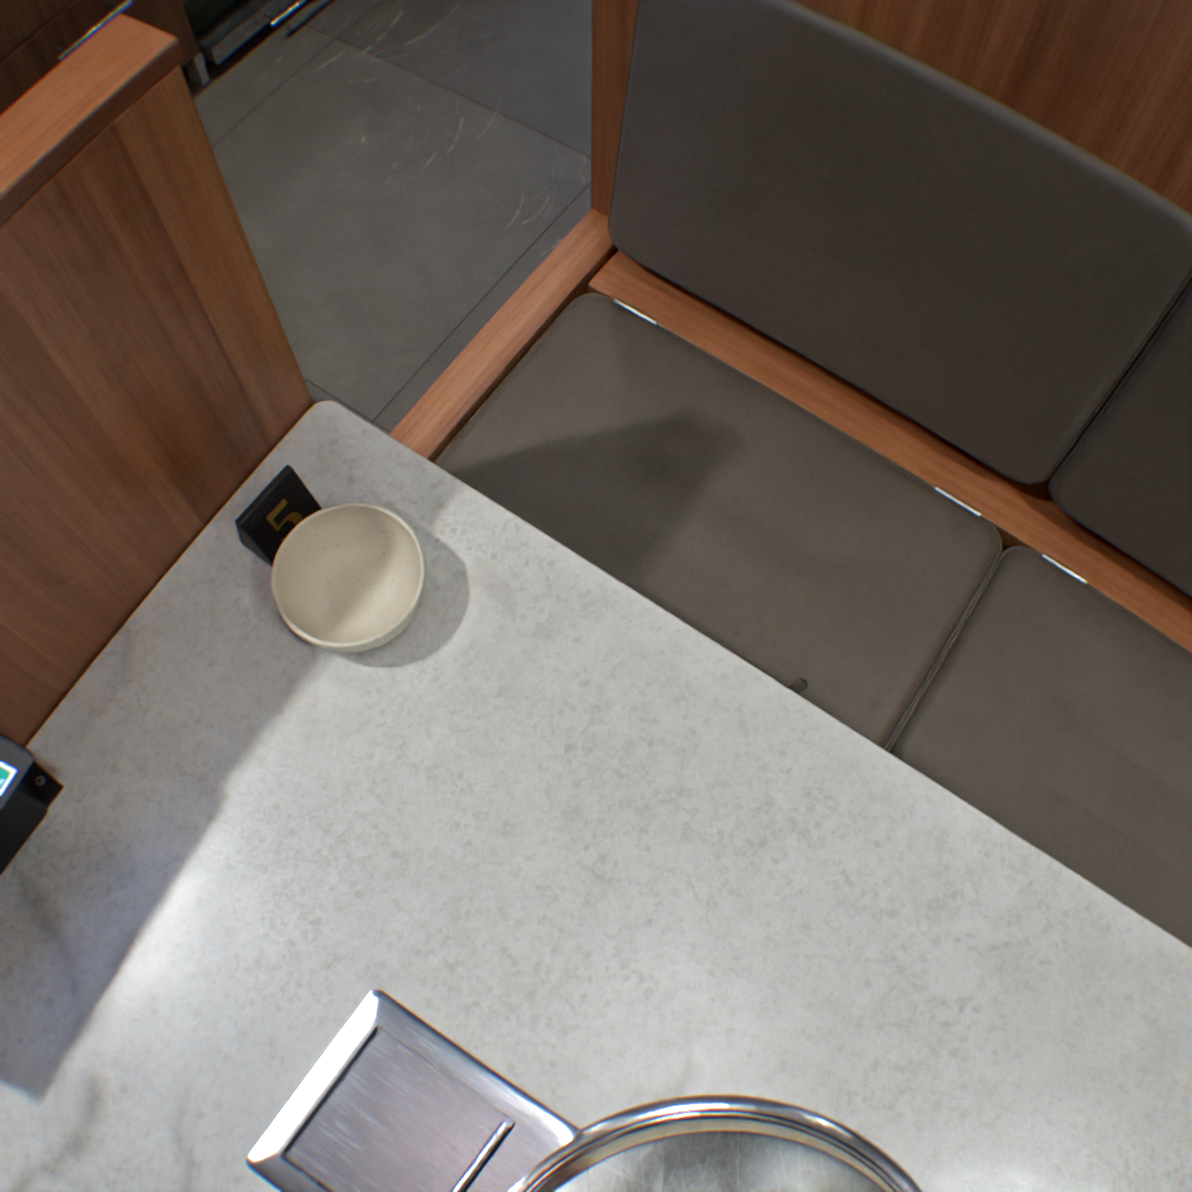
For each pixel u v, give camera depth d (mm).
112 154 607
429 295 1894
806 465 1277
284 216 1958
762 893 836
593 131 1276
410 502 949
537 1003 806
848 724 1170
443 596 919
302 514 915
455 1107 781
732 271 1242
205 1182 751
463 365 1322
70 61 589
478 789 863
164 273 713
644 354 1328
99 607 866
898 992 809
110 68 585
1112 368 1031
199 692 888
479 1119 778
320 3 2174
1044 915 829
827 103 996
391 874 839
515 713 885
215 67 2106
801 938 824
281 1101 776
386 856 844
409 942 821
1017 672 1191
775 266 1200
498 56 2108
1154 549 1164
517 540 937
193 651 900
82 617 852
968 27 854
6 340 619
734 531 1253
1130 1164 756
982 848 848
